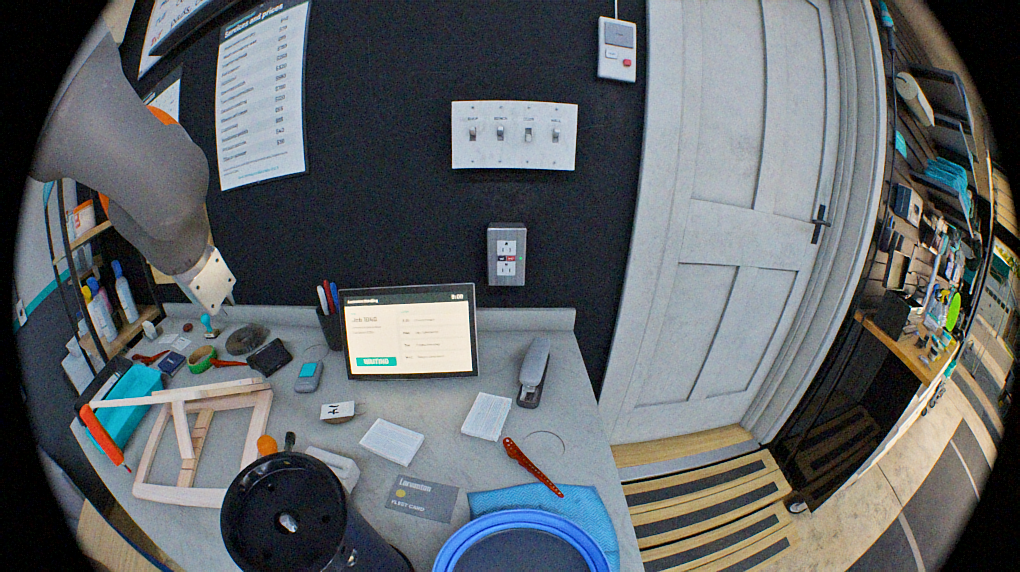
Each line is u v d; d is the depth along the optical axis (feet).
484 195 1.813
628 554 0.849
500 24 1.315
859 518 1.914
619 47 1.341
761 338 3.155
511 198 1.829
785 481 2.820
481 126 1.515
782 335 3.110
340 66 1.345
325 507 0.474
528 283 2.102
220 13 0.833
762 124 1.979
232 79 1.187
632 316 2.182
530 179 1.778
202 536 0.554
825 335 2.559
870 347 1.971
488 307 2.177
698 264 2.645
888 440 1.468
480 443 1.356
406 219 1.855
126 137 0.223
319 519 0.445
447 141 1.646
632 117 1.599
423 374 1.658
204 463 0.893
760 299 2.873
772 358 3.291
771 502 2.905
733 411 3.739
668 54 1.334
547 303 2.181
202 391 0.759
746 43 1.607
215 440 1.045
